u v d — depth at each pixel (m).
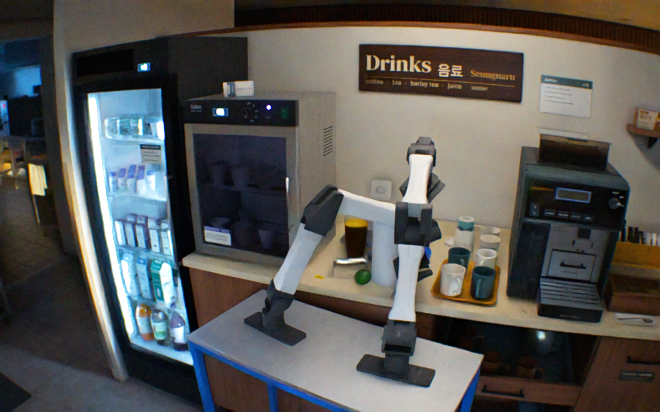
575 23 3.408
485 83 1.668
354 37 1.802
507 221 1.825
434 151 1.260
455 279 1.393
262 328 1.322
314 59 1.894
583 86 1.534
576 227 1.329
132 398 2.084
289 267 1.254
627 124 1.503
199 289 1.745
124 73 1.557
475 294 1.366
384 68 1.792
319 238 1.237
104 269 1.962
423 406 1.011
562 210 1.212
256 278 1.587
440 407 1.004
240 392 1.875
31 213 4.814
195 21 2.405
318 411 1.745
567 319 1.255
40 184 3.680
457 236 1.684
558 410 1.527
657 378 1.189
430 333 1.443
